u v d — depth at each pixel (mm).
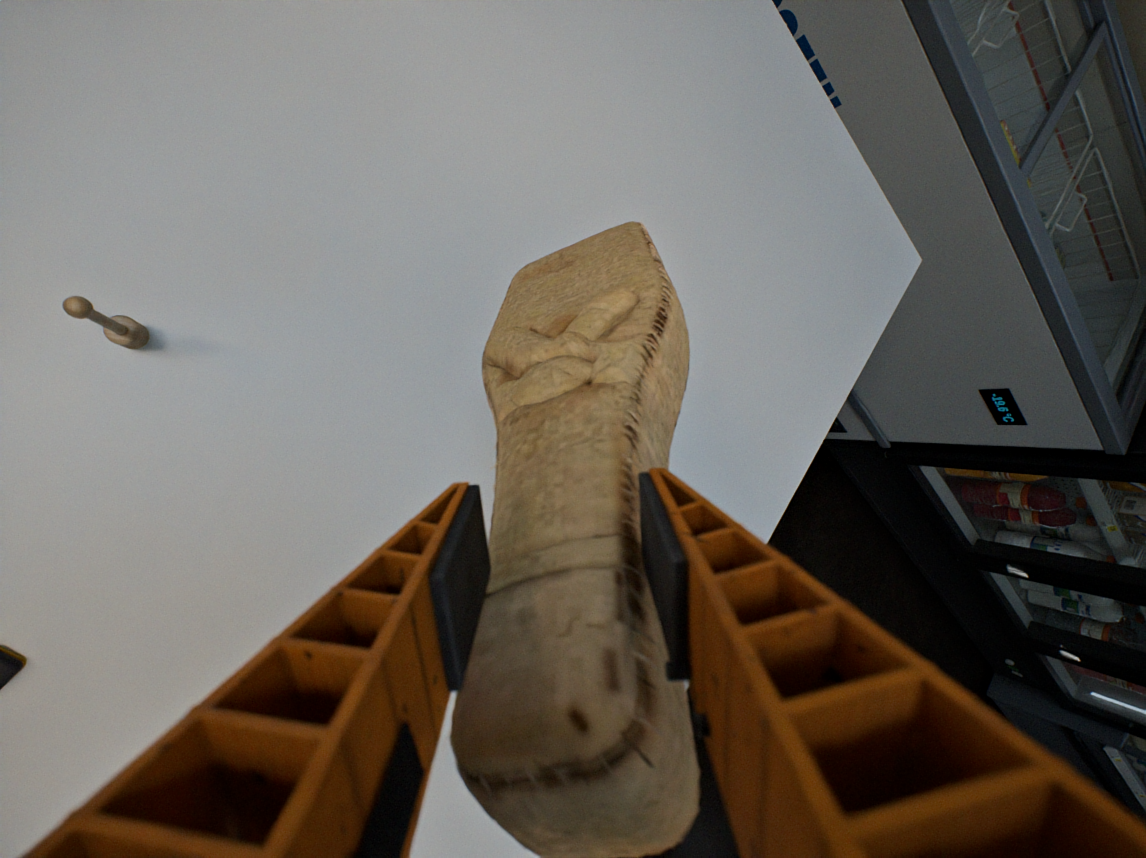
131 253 370
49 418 353
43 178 348
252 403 406
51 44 347
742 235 634
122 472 372
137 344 362
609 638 78
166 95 376
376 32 438
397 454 458
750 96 633
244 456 405
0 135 338
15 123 341
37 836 357
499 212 493
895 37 877
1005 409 1327
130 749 379
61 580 359
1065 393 1196
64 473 357
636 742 70
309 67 417
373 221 442
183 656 392
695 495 83
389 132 446
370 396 446
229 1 391
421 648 63
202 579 396
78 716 365
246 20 396
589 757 69
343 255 433
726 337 628
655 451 140
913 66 893
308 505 427
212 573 398
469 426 487
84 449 362
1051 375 1182
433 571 69
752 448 654
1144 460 1211
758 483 661
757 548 65
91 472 364
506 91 492
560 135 519
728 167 620
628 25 551
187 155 383
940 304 1212
